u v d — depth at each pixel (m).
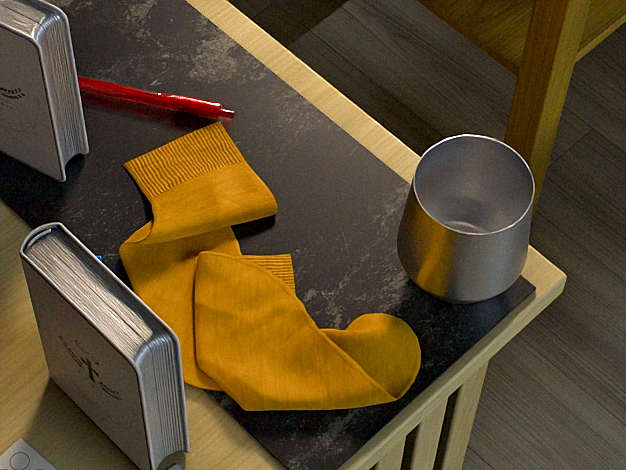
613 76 2.162
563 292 1.974
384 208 1.117
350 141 1.147
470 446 1.857
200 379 1.037
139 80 1.172
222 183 1.112
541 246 2.010
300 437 1.019
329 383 1.028
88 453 1.013
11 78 1.040
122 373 0.897
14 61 1.020
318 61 2.162
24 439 1.017
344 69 2.156
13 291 1.076
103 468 1.007
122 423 0.967
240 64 1.183
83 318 0.889
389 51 2.175
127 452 1.003
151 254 1.088
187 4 1.213
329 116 1.163
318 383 1.028
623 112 2.129
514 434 1.867
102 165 1.130
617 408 1.889
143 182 1.120
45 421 1.024
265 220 1.108
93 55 1.183
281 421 1.025
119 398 0.936
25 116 1.070
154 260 1.085
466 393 1.221
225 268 1.076
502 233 0.988
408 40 2.186
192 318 1.061
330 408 1.023
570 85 2.152
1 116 1.089
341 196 1.121
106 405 0.970
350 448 1.016
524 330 1.943
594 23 1.875
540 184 1.953
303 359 1.040
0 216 1.108
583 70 2.167
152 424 0.949
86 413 1.022
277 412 1.028
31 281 0.925
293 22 2.198
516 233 1.000
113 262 1.086
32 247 0.913
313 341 1.044
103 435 1.020
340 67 2.157
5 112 1.081
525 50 1.738
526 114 1.814
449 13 1.877
